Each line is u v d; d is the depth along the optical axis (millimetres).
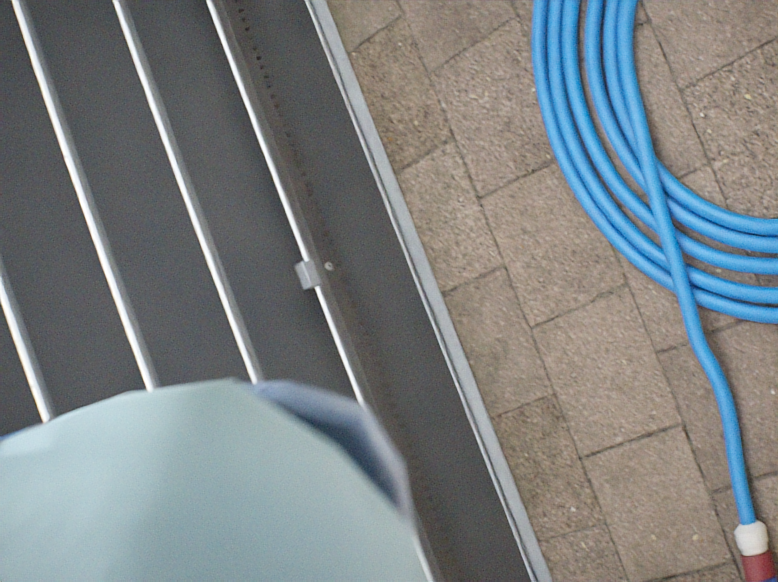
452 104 1766
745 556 1547
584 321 1687
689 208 1529
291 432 61
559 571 1798
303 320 1732
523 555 1828
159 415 59
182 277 1651
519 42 1669
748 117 1469
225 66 1781
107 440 57
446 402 1789
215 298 1668
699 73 1502
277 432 60
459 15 1726
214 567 53
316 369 1721
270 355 1689
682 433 1616
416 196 1843
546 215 1695
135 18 1722
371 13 1832
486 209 1762
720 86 1486
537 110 1672
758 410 1535
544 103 1640
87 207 1620
